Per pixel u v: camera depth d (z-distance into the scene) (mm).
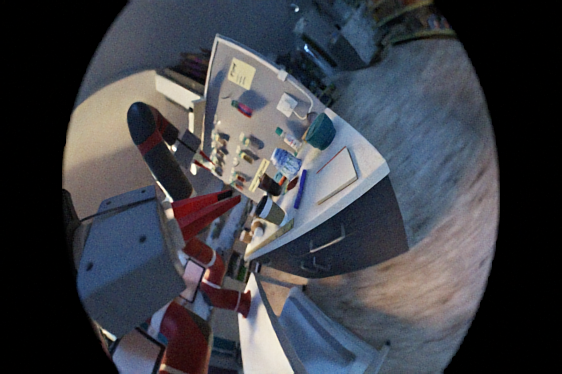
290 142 551
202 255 465
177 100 505
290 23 1729
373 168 135
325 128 263
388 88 831
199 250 451
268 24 1248
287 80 406
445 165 231
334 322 461
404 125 596
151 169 180
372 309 417
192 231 96
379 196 183
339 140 255
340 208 200
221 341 1370
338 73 3202
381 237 284
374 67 1179
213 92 461
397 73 674
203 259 473
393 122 727
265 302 503
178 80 428
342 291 682
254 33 1193
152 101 506
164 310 139
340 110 1995
